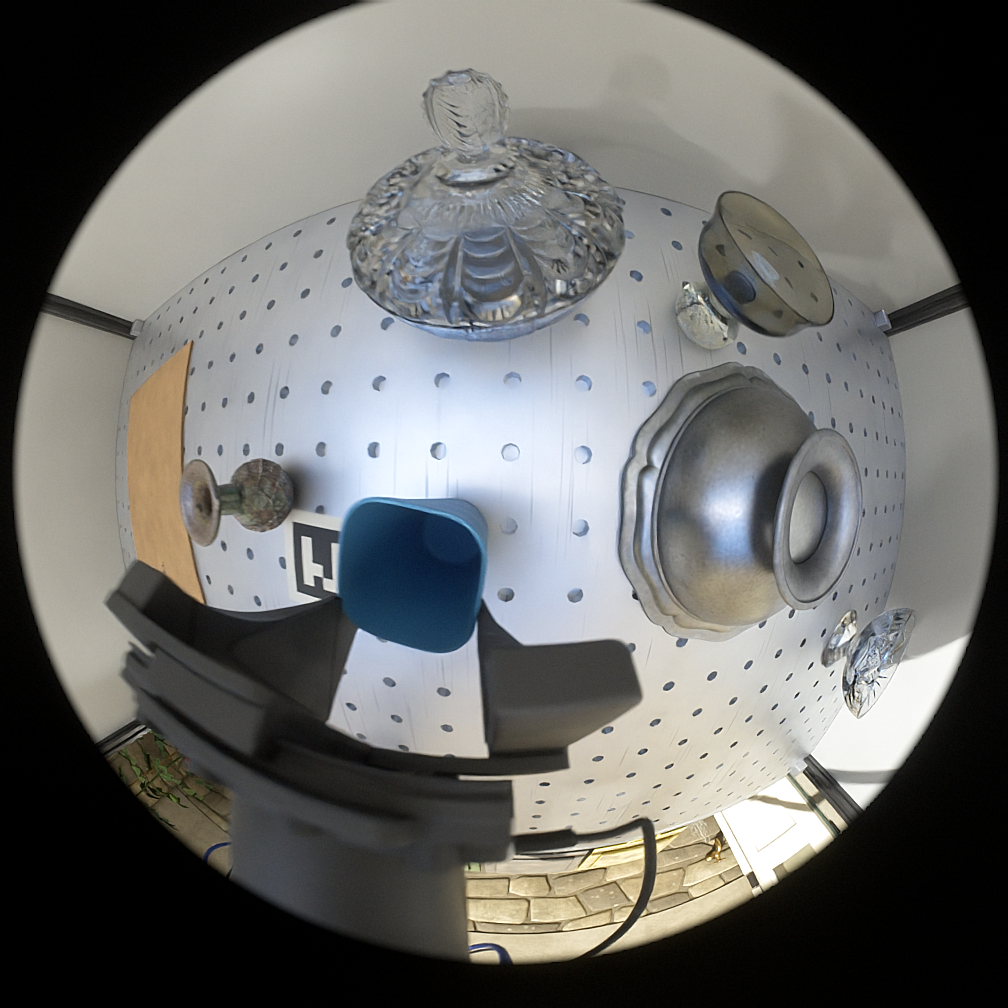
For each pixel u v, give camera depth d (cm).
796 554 13.2
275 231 22.1
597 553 20.7
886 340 17.8
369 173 17.9
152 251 11.5
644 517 19.5
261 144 8.5
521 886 34.1
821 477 12.9
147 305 20.8
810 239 15.1
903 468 18.0
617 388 20.6
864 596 18.7
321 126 9.8
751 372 19.4
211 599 22.7
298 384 21.7
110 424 22.3
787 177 9.1
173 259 16.1
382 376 21.6
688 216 19.9
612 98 9.1
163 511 22.8
